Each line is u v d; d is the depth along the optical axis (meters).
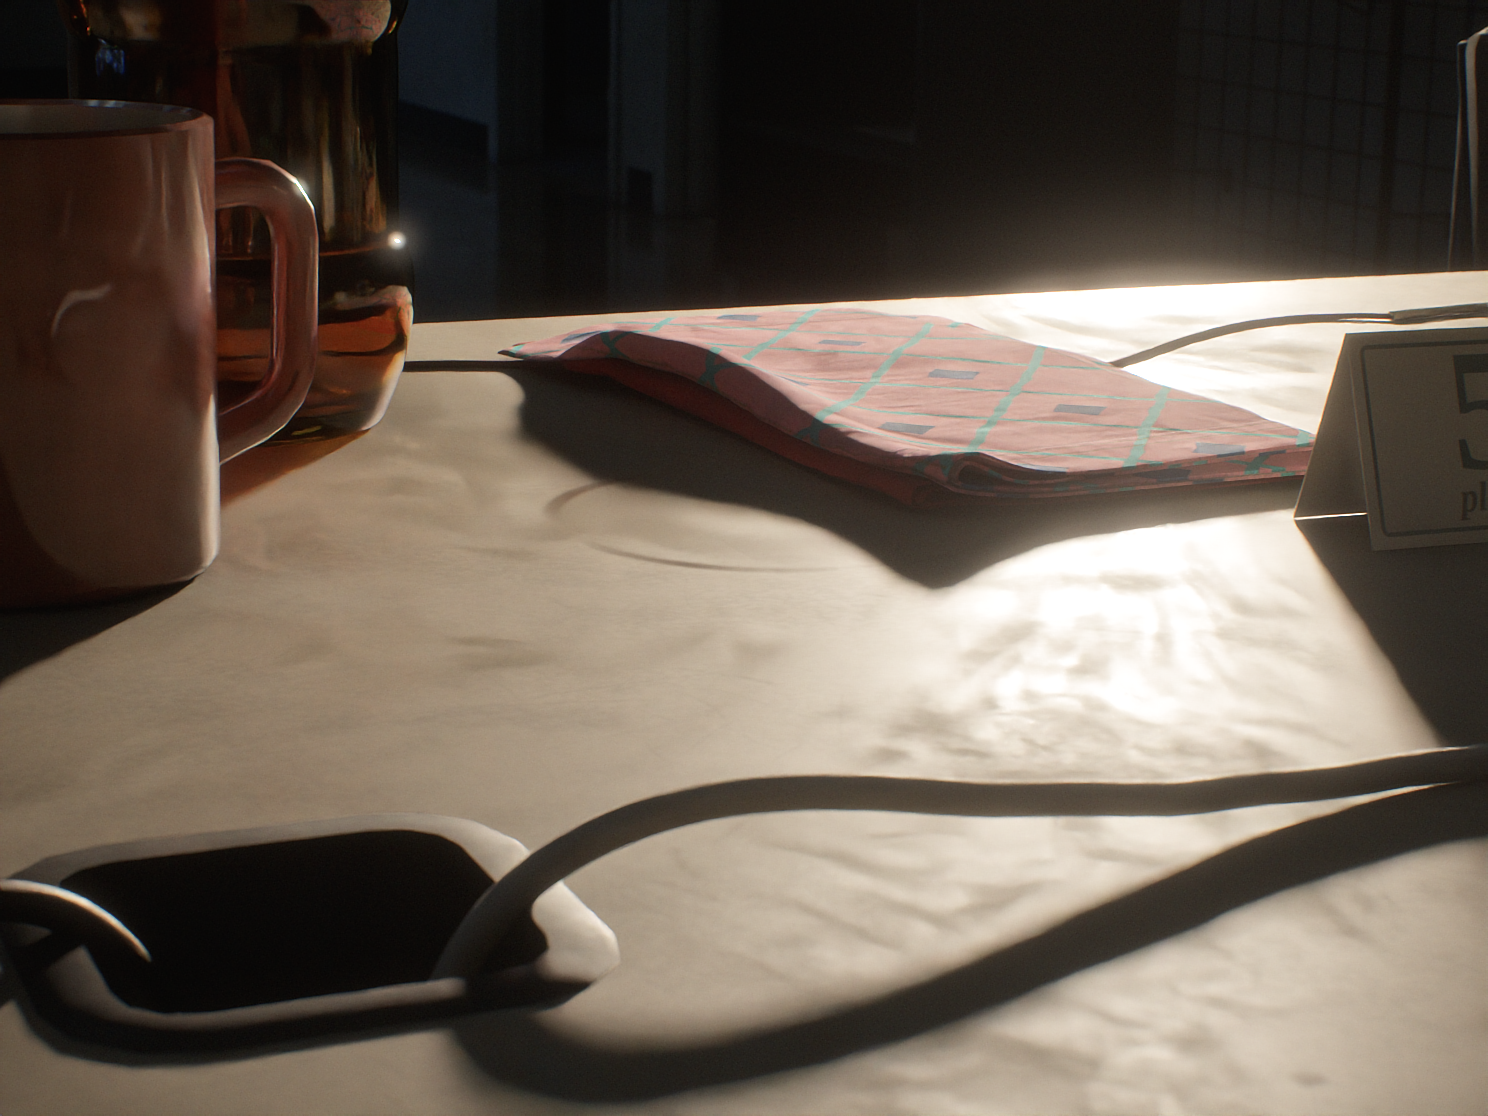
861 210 5.578
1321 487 0.665
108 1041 0.364
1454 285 1.047
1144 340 0.913
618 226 6.887
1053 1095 0.354
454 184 7.688
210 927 0.435
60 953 0.390
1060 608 0.585
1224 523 0.662
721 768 0.479
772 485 0.693
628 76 7.225
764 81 5.486
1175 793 0.445
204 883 0.433
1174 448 0.703
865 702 0.517
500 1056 0.363
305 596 0.583
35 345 0.551
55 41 10.147
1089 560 0.625
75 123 0.616
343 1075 0.356
